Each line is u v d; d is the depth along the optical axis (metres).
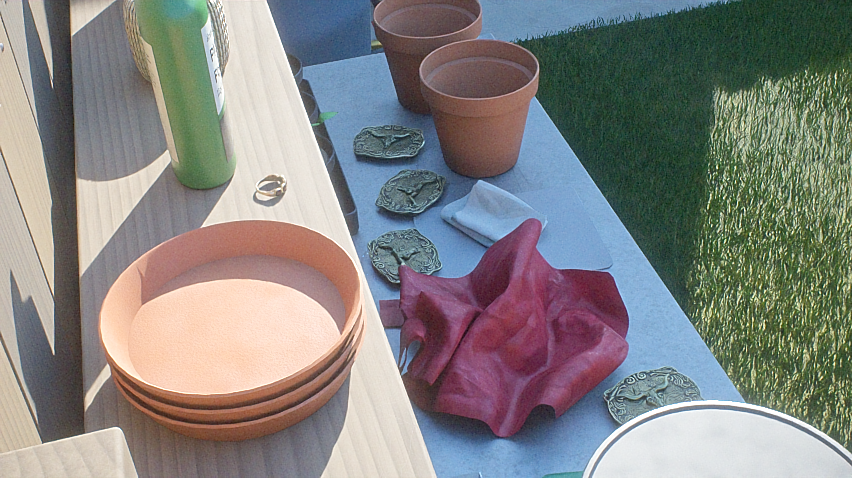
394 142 1.474
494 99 1.312
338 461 0.548
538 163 1.434
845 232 2.659
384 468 0.543
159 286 0.620
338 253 0.610
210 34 0.688
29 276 0.631
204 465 0.551
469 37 1.464
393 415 0.570
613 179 2.863
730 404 0.800
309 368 0.539
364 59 1.675
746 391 2.276
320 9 2.472
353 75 1.639
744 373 2.315
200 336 0.586
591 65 3.315
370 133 1.493
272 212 0.714
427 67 1.402
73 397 0.692
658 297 1.219
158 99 0.704
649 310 1.203
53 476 0.371
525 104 1.358
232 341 0.582
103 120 0.816
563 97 3.214
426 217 1.354
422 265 1.270
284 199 0.725
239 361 0.570
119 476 0.369
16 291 0.585
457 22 1.556
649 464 0.764
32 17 0.883
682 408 0.801
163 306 0.607
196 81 0.686
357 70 1.650
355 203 1.388
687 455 0.768
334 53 2.564
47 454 0.378
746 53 3.314
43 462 0.376
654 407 1.080
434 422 1.094
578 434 1.071
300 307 0.600
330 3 2.485
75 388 0.707
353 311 0.574
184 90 0.687
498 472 1.040
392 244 1.303
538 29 3.546
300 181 0.740
